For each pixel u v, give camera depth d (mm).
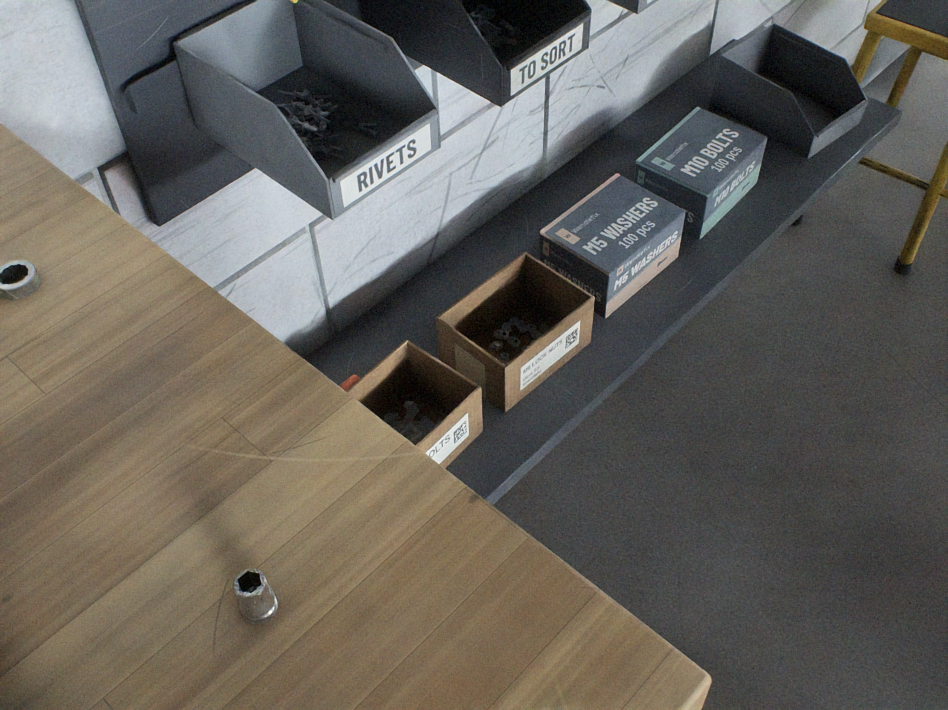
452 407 1154
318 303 1195
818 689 1373
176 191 930
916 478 1588
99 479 540
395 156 829
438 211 1282
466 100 1206
